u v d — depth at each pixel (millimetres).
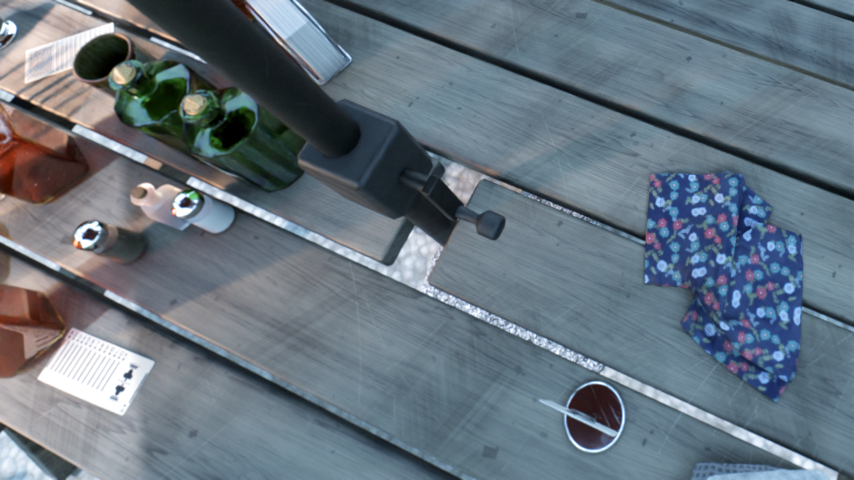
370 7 1034
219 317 816
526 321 812
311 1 1039
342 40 1004
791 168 909
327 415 769
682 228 862
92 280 840
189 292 830
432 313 817
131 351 798
